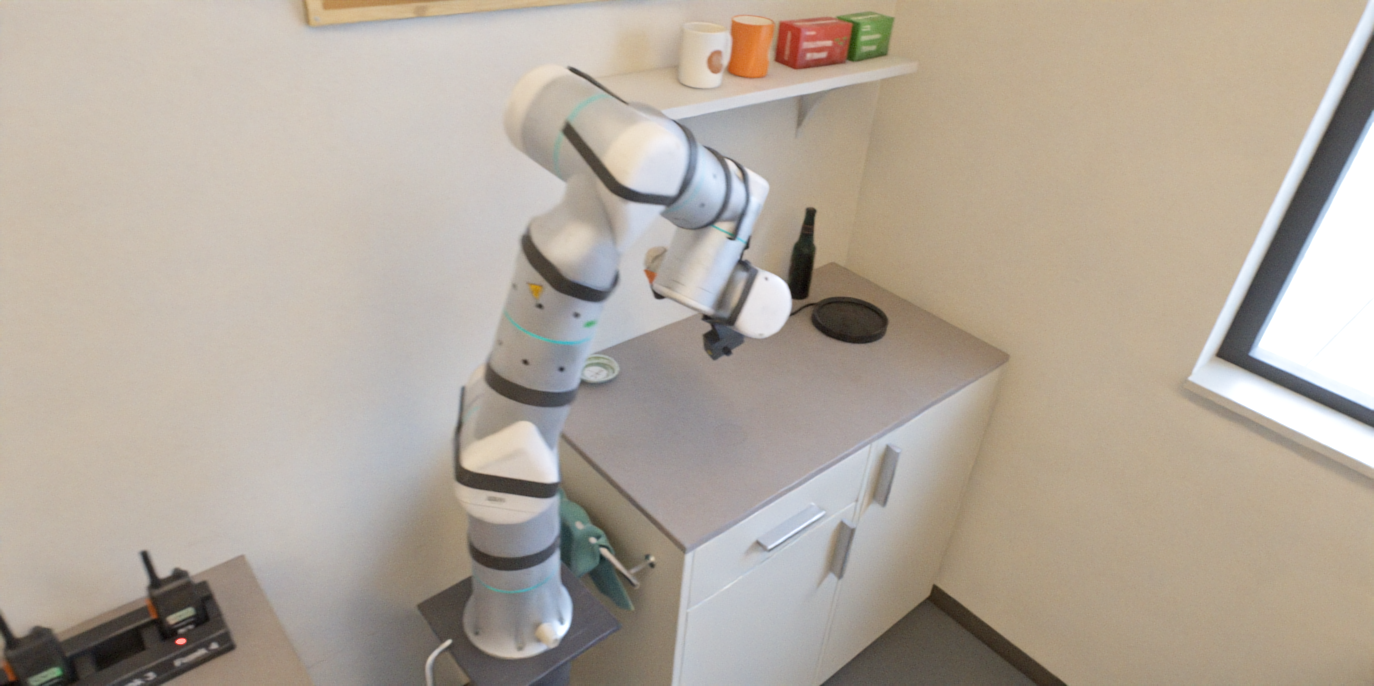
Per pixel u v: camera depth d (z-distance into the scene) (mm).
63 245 1085
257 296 1284
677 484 1501
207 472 1360
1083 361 1892
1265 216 1534
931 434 1860
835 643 2060
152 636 1262
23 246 1057
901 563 2116
